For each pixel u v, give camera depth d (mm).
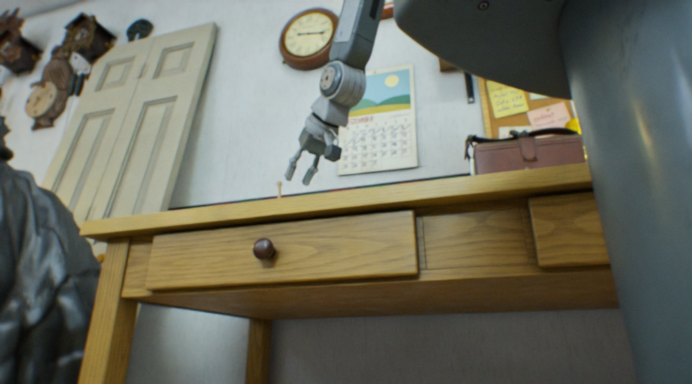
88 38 1862
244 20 1794
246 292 686
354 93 743
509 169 921
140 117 1632
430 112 1385
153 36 1881
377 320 1204
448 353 1121
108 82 1809
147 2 2036
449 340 1131
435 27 333
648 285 225
